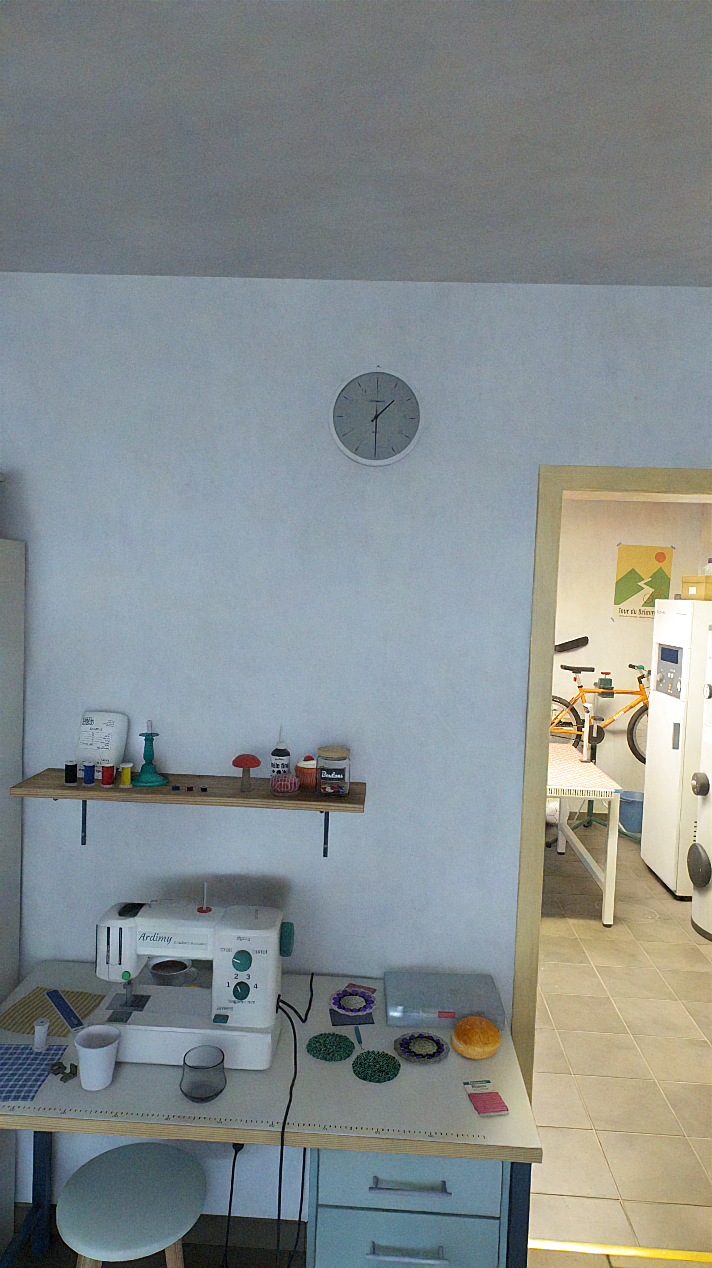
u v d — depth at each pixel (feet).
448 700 6.713
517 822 6.747
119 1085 5.251
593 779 14.586
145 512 6.734
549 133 4.393
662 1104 9.250
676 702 15.607
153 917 5.604
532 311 6.503
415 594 6.675
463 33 3.642
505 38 3.665
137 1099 5.116
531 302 6.499
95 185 5.156
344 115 4.294
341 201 5.236
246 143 4.599
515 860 6.766
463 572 6.647
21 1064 5.440
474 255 5.989
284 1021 6.086
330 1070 5.492
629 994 11.777
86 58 3.917
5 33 3.766
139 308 6.639
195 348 6.638
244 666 6.772
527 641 6.657
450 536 6.635
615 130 4.345
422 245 5.849
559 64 3.828
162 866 6.903
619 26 3.566
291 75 3.980
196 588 6.752
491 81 3.970
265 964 5.445
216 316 6.616
